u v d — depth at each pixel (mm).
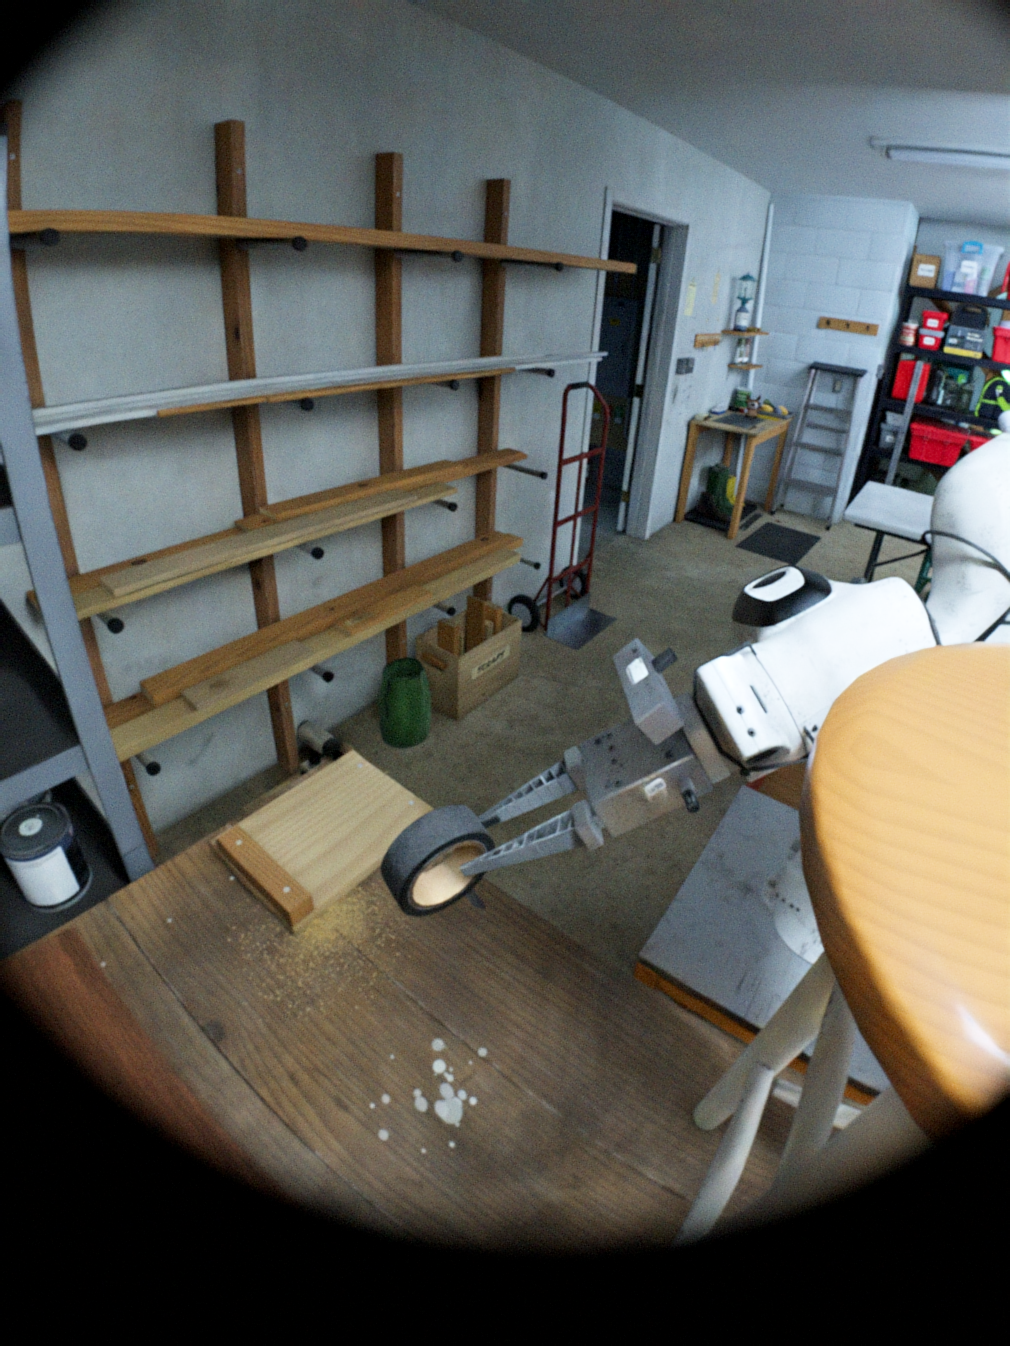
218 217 1241
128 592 1315
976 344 4299
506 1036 644
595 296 3029
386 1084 583
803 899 754
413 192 1973
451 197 2110
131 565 1435
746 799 1008
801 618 462
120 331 1385
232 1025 615
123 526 1523
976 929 158
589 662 2939
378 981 689
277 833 850
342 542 2158
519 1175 512
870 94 2127
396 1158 515
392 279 1910
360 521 1825
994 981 142
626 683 444
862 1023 155
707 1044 647
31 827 778
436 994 682
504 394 2665
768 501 5209
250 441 1672
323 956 709
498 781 2202
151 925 708
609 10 1706
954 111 2117
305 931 736
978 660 295
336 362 1930
